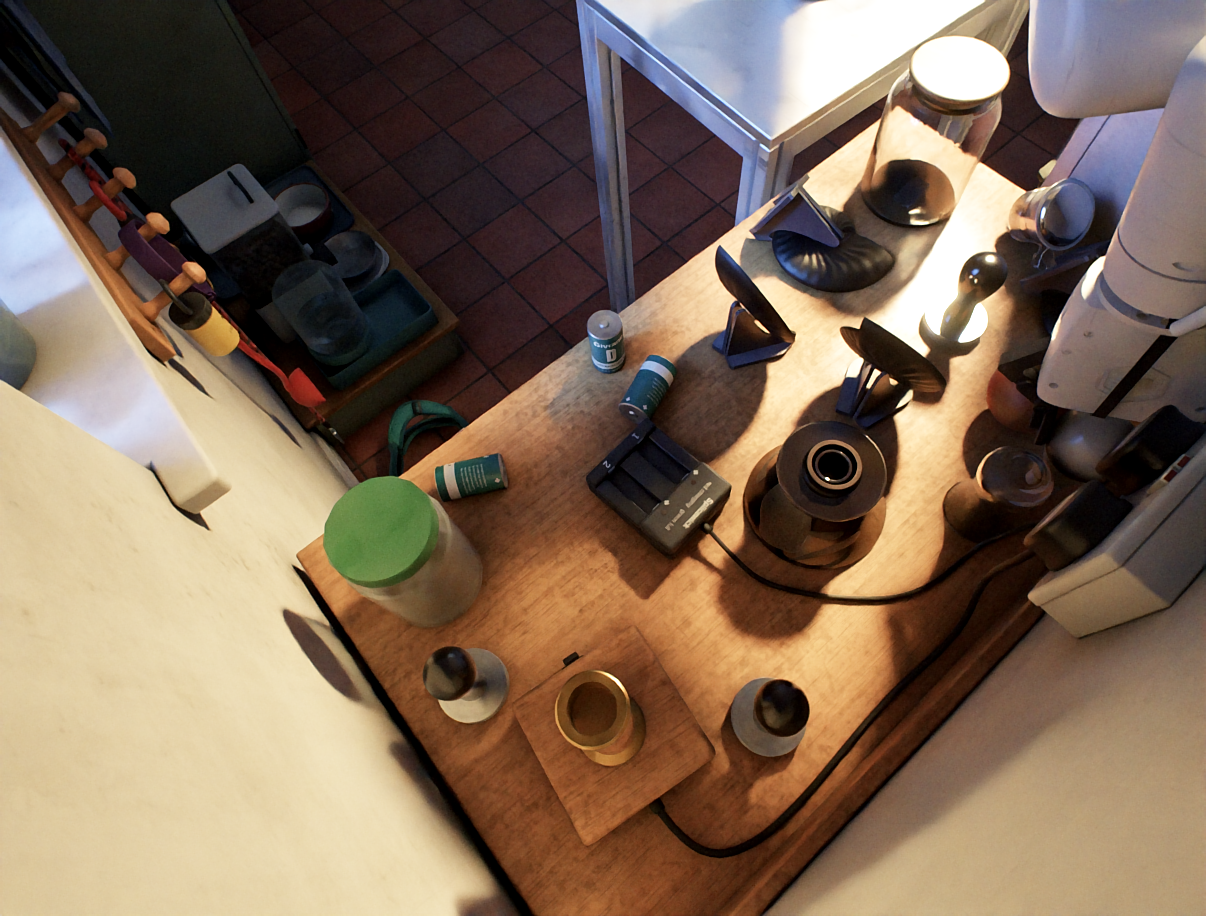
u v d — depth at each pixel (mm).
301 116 2207
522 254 1921
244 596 470
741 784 534
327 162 2115
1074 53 356
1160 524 353
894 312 701
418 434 1709
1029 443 634
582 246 1919
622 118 1080
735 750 544
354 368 1592
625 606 596
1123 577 348
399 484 505
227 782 293
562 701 385
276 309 1587
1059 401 488
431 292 1722
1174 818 199
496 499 644
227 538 526
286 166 1944
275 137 1868
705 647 578
